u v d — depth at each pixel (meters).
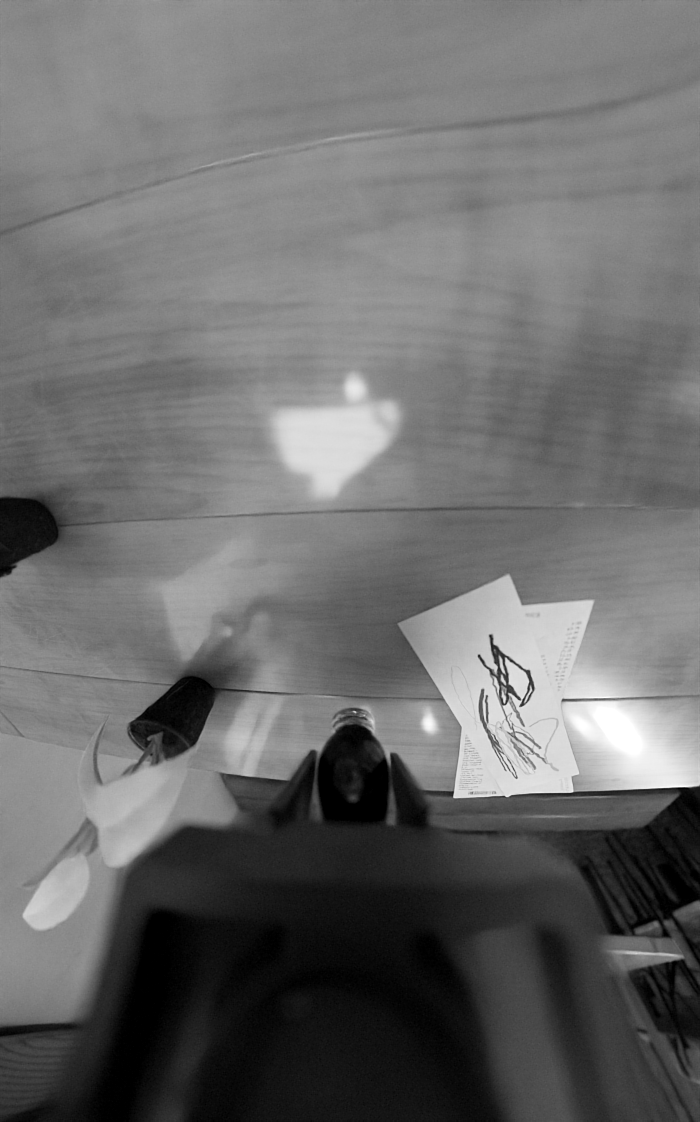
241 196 0.085
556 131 0.070
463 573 0.145
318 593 0.159
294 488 0.133
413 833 0.067
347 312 0.100
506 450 0.116
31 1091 0.332
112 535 0.156
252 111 0.074
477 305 0.095
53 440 0.133
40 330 0.110
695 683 0.163
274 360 0.110
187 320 0.105
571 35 0.063
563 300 0.090
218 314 0.104
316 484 0.132
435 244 0.088
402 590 0.153
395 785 0.115
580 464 0.115
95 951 0.436
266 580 0.159
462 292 0.093
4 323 0.109
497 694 0.179
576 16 0.062
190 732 0.168
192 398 0.119
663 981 2.630
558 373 0.101
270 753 0.241
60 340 0.111
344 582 0.154
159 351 0.111
